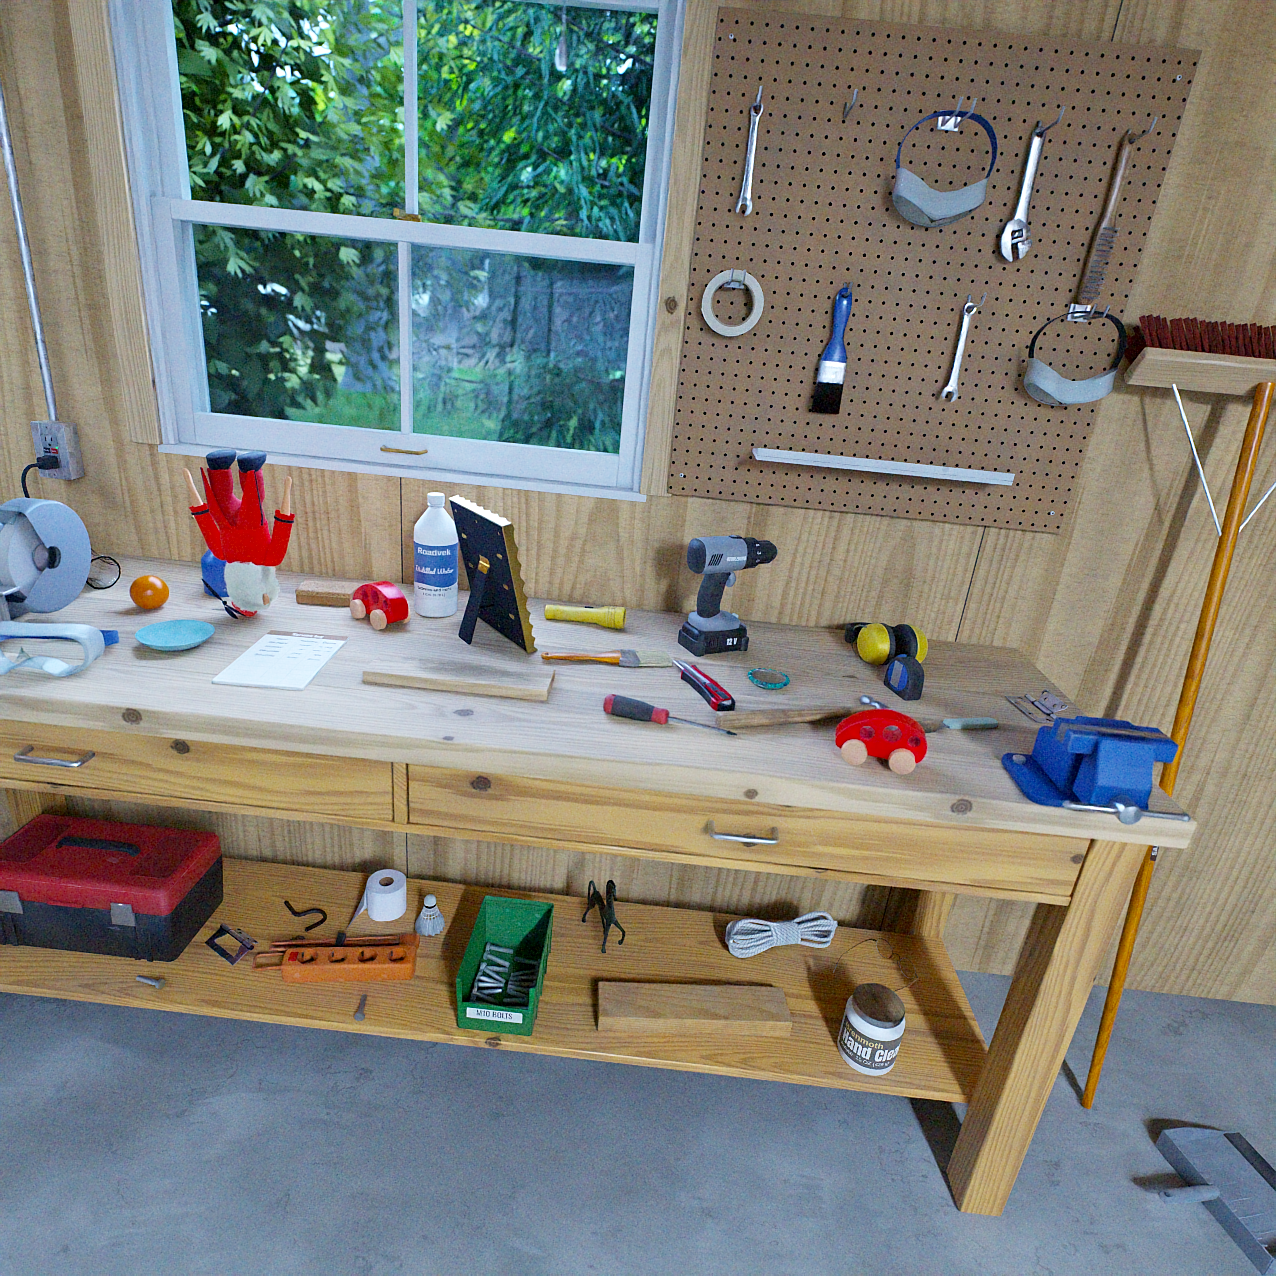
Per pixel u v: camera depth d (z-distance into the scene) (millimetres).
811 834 1202
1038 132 1361
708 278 1479
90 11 1387
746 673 1463
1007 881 1213
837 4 1337
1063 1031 1309
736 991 1618
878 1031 1470
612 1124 1581
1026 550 1655
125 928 1568
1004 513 1606
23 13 1406
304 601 1581
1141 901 1607
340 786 1217
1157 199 1393
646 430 1595
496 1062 1686
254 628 1448
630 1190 1464
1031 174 1374
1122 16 1321
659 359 1544
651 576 1721
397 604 1481
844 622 1735
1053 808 1124
